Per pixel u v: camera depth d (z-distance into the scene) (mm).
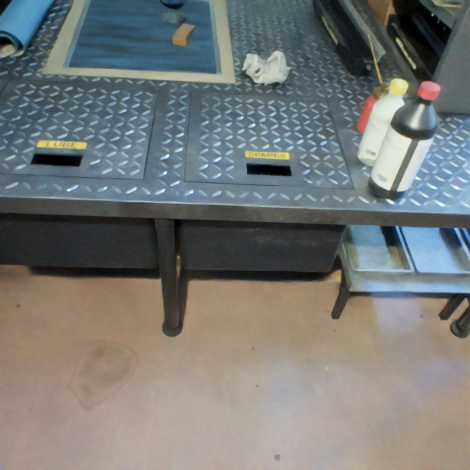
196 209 885
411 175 891
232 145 1012
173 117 1061
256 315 1334
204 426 1103
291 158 1003
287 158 1000
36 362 1167
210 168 950
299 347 1277
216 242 1041
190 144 998
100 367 1176
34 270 1359
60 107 1037
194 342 1253
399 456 1104
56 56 1187
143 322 1279
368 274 1229
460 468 1100
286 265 1122
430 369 1274
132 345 1228
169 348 1233
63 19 1344
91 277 1363
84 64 1171
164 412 1116
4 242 1003
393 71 1338
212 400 1149
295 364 1240
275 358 1246
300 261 1113
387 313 1389
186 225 993
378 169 909
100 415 1095
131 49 1253
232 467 1047
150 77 1165
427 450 1121
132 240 1021
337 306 1300
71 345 1209
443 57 1102
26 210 863
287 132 1069
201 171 940
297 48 1379
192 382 1175
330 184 956
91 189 869
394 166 875
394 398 1204
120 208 872
